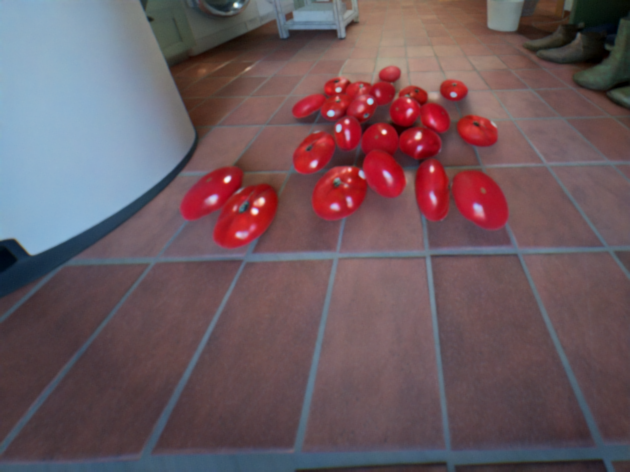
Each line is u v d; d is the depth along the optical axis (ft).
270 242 1.266
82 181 1.274
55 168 1.193
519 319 0.971
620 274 1.102
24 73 1.084
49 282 1.125
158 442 0.739
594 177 1.594
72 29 1.210
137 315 1.010
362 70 3.282
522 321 0.966
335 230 1.315
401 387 0.823
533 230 1.290
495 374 0.844
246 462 0.706
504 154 1.800
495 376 0.840
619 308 0.996
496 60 3.499
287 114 2.350
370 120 2.230
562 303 1.014
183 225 1.363
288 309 1.018
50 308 1.038
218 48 4.328
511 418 0.762
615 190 1.501
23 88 1.086
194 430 0.756
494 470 0.685
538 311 0.992
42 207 1.182
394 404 0.792
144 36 1.597
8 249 1.141
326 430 0.750
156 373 0.864
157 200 1.511
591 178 1.587
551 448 0.715
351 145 1.745
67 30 1.193
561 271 1.118
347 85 2.653
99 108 1.311
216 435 0.747
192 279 1.122
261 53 4.024
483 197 1.317
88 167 1.287
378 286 1.082
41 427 0.767
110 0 1.382
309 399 0.806
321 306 1.024
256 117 2.316
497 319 0.973
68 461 0.714
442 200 1.291
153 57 1.647
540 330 0.941
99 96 1.309
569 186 1.536
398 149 1.873
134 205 1.452
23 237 1.163
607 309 0.994
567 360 0.872
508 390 0.812
